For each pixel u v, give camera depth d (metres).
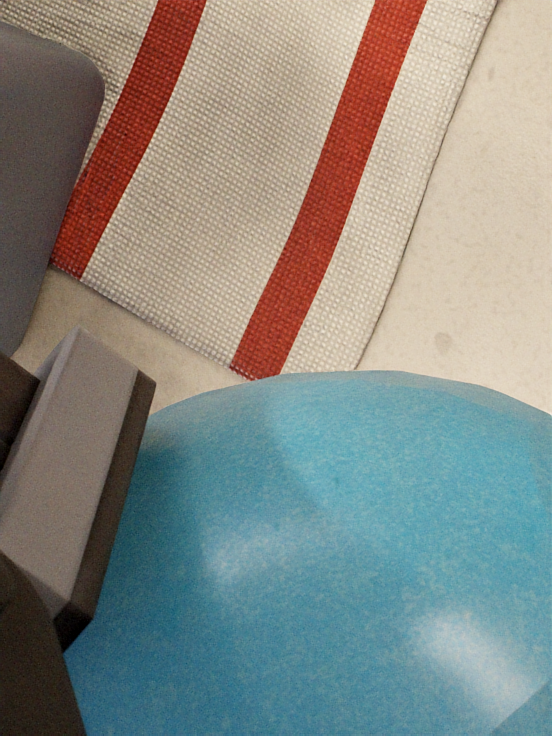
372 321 0.473
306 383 0.134
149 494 0.125
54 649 0.090
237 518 0.120
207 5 0.486
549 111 0.463
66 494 0.106
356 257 0.474
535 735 0.114
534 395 0.464
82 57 0.473
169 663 0.116
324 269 0.476
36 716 0.085
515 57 0.465
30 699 0.086
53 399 0.115
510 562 0.118
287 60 0.480
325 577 0.116
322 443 0.124
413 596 0.115
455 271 0.469
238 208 0.484
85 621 0.097
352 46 0.475
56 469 0.108
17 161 0.440
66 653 0.120
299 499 0.120
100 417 0.118
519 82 0.465
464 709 0.113
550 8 0.462
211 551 0.119
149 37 0.491
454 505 0.119
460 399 0.130
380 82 0.473
